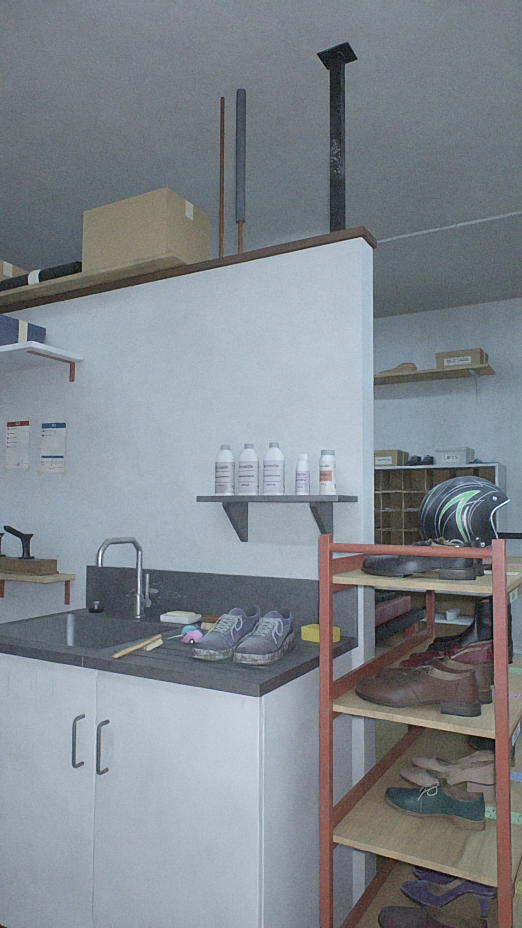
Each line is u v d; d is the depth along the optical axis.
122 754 1.605
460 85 2.266
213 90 2.300
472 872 1.354
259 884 1.405
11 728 1.806
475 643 1.843
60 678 1.723
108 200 3.131
